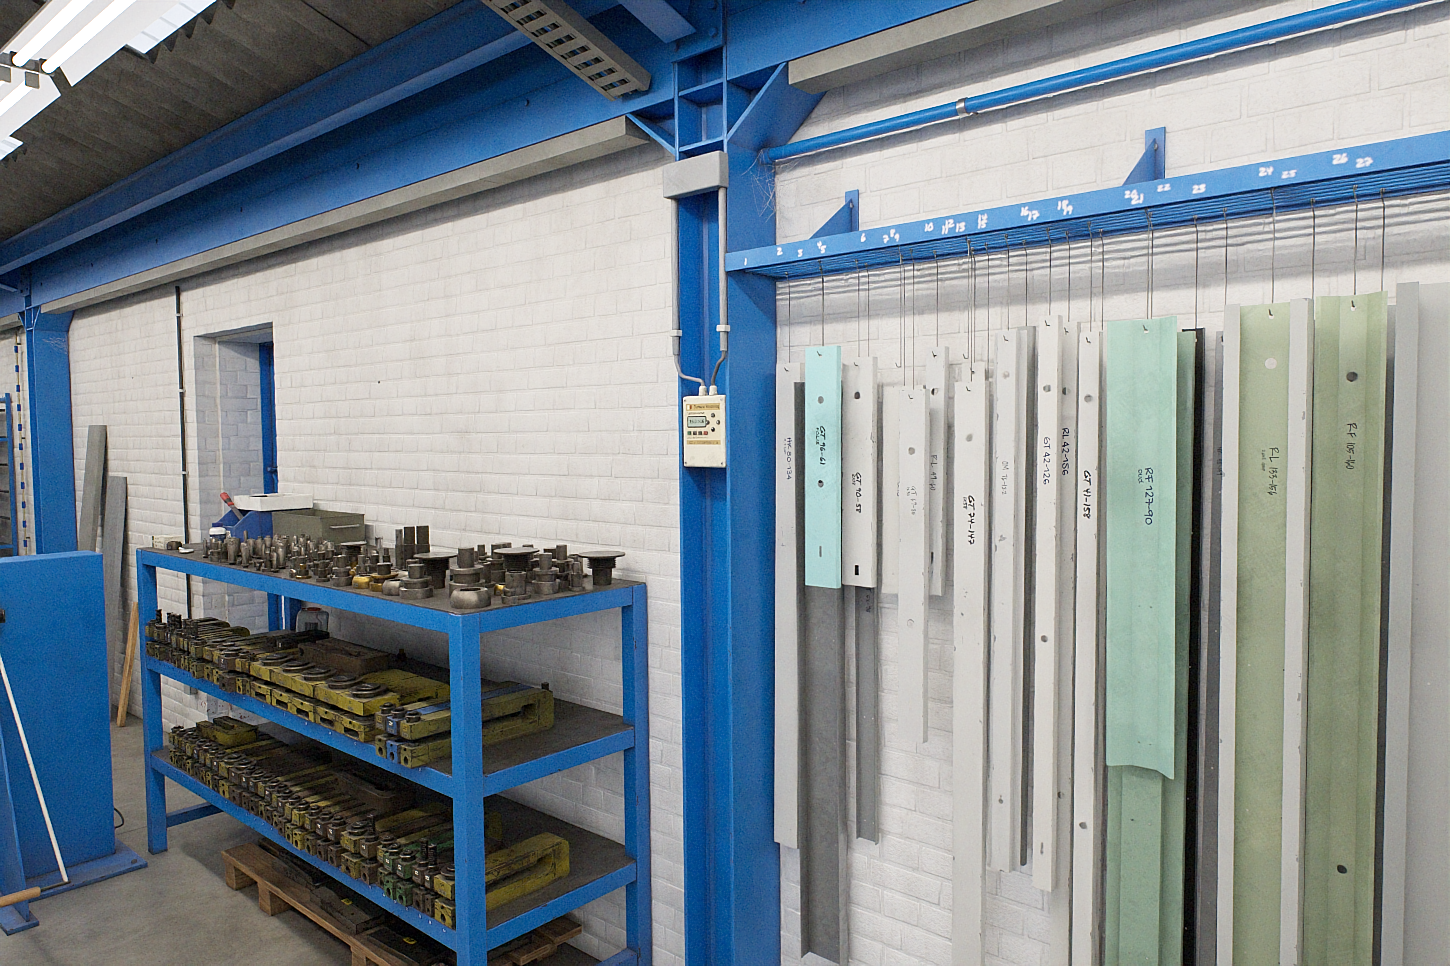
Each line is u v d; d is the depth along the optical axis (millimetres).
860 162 2520
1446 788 1637
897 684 2519
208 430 5539
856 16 2263
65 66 2910
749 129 2543
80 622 4094
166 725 6007
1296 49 1865
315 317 4501
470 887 2639
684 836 2760
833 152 2574
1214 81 1963
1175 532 1868
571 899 2914
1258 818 1832
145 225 5295
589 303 3242
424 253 3880
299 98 3622
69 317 6835
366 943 3226
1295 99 1870
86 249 5961
